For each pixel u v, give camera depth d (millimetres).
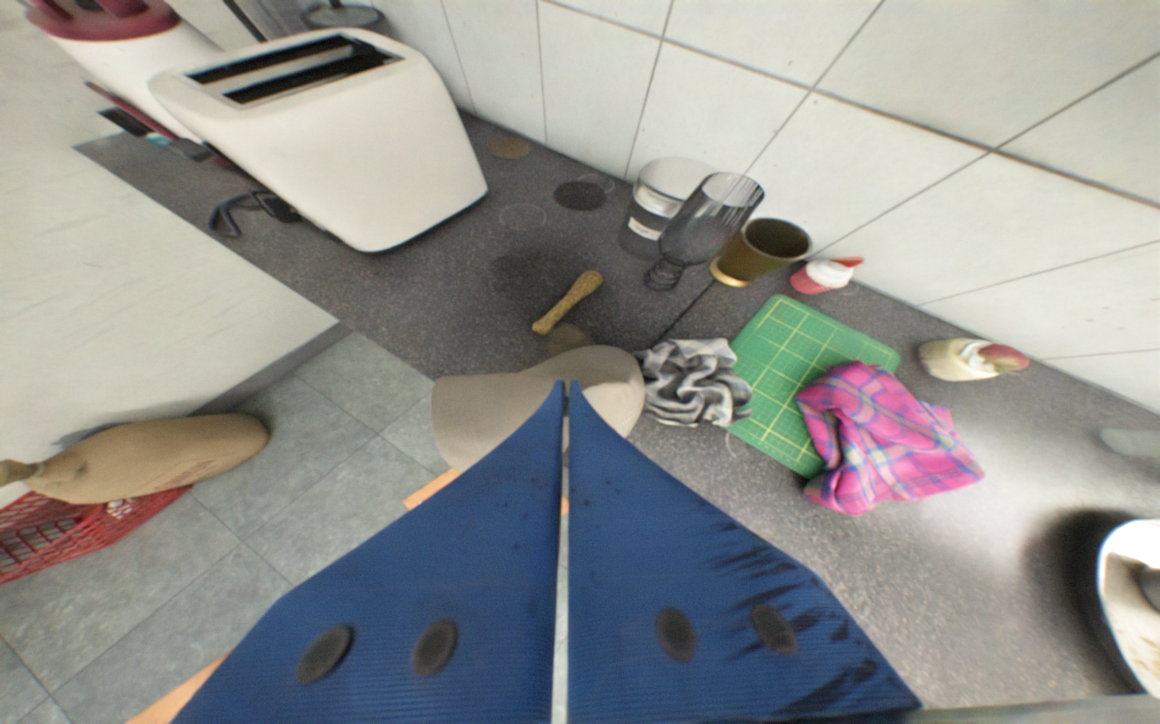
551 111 448
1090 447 337
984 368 326
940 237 324
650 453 299
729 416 291
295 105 221
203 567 815
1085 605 262
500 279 382
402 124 277
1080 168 232
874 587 262
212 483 903
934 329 397
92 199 485
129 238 547
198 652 743
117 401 730
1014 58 205
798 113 294
